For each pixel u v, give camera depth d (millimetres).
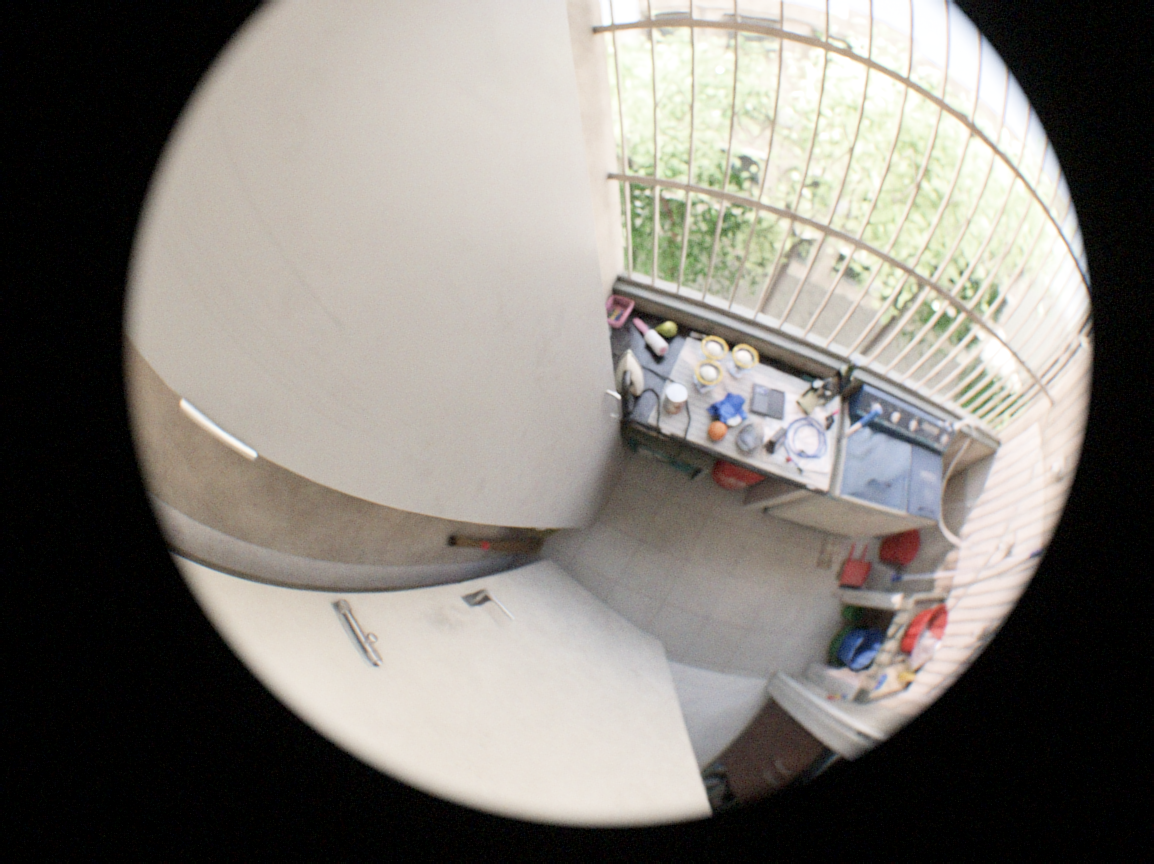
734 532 1314
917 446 710
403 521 524
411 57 85
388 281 159
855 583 855
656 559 1281
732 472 1200
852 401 892
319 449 126
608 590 1183
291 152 57
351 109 76
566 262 362
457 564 796
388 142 113
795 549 1156
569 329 435
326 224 101
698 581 1162
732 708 495
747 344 1099
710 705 554
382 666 110
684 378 1042
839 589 878
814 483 724
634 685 429
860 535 938
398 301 173
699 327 1180
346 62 51
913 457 678
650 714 279
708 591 1111
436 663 197
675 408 918
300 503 248
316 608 108
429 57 95
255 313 70
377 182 121
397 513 503
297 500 242
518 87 174
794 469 771
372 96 83
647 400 1015
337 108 68
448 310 222
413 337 196
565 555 1331
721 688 638
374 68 70
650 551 1315
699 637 925
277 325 87
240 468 132
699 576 1181
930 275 3397
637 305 1280
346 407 148
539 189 263
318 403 124
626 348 1165
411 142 127
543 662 388
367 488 172
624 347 1169
